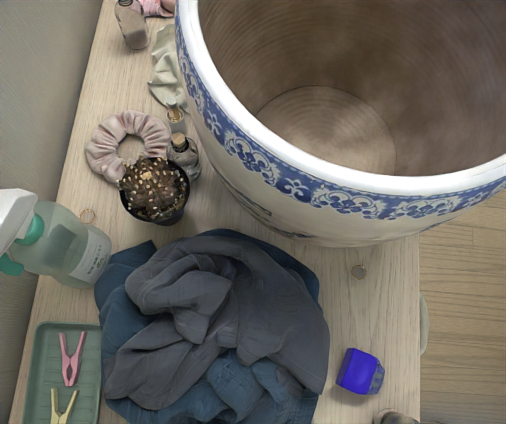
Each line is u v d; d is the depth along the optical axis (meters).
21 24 0.473
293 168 0.289
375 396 0.534
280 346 0.455
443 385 1.320
